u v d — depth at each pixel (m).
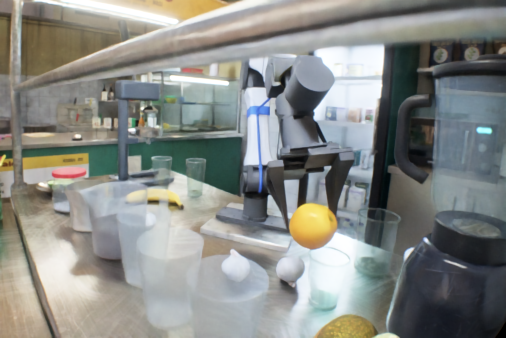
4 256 0.595
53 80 0.361
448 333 0.280
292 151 0.406
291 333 0.388
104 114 4.738
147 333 0.379
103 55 0.210
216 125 3.574
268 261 0.586
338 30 0.077
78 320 0.391
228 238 0.674
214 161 3.146
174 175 1.254
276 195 0.451
